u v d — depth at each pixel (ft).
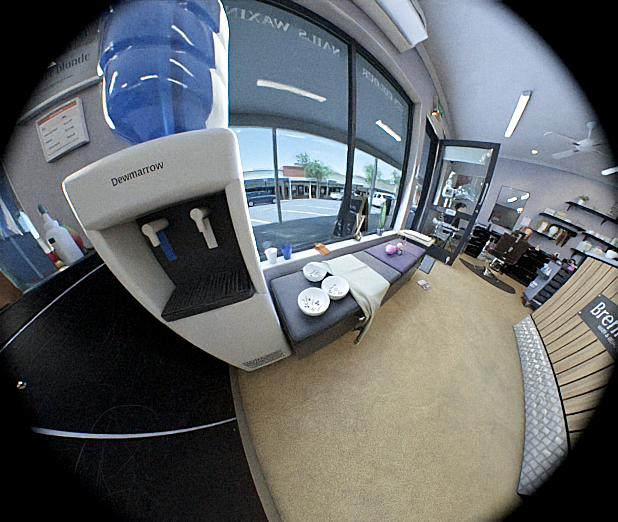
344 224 3.023
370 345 2.142
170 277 0.714
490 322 1.585
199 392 0.668
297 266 2.560
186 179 0.338
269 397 1.358
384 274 1.975
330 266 2.085
